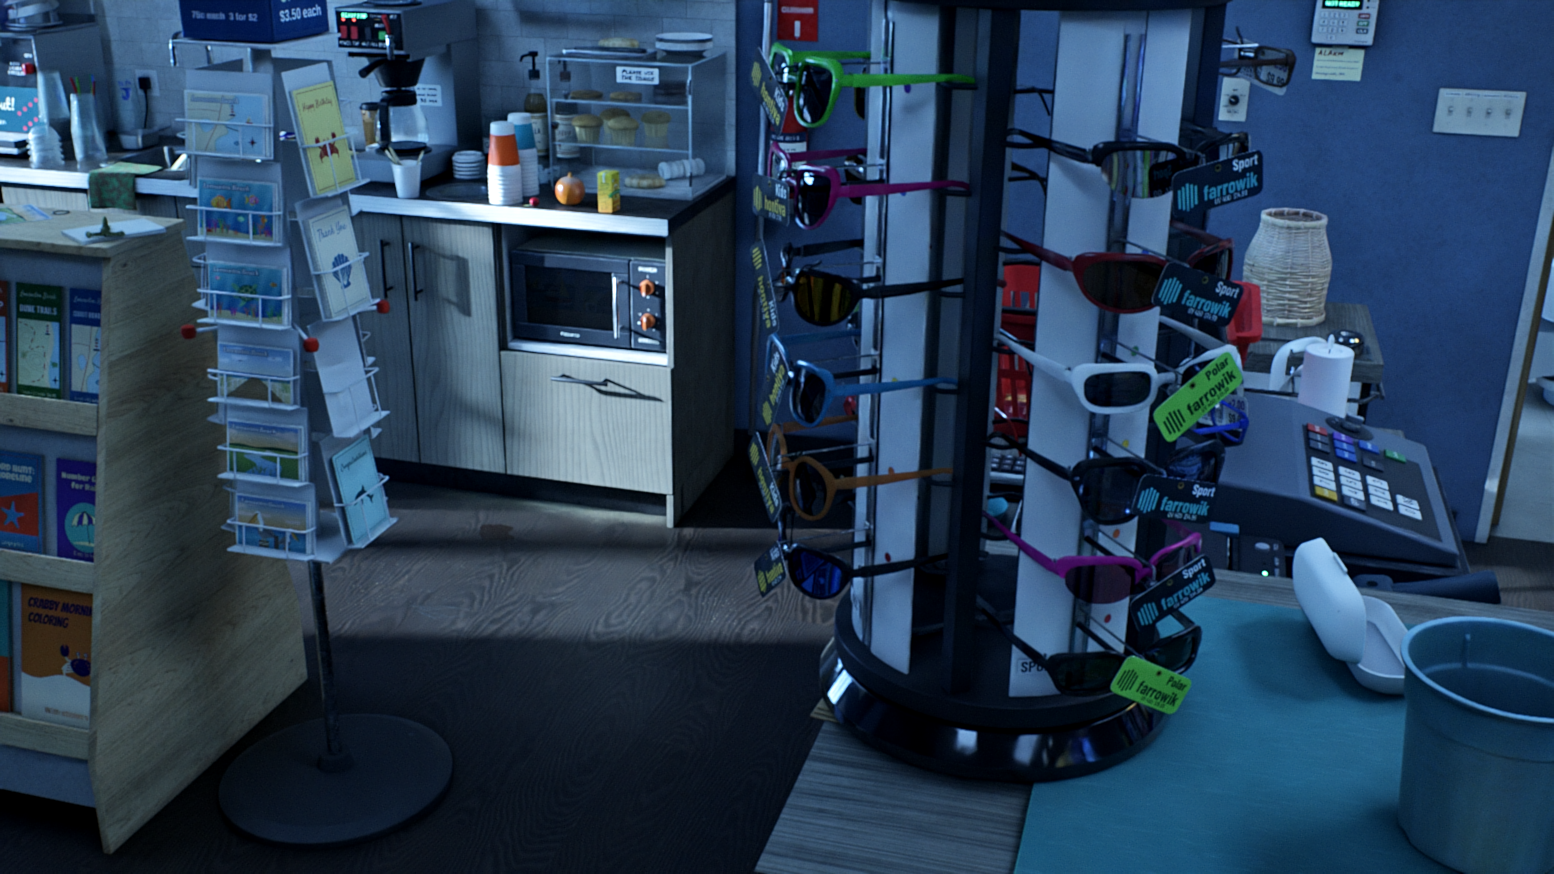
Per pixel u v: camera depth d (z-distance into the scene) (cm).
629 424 426.6
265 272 264.1
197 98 255.4
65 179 447.3
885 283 125.1
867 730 135.2
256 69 261.5
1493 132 393.8
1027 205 434.2
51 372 287.5
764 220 457.6
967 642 129.2
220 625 318.3
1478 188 400.0
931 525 151.5
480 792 312.6
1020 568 126.2
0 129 476.7
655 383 419.8
